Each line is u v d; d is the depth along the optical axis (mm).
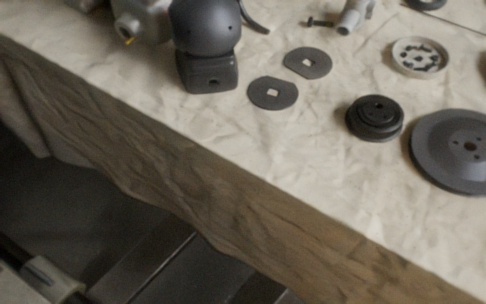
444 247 627
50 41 789
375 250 649
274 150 696
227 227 901
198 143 695
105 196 1498
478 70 791
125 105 737
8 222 1442
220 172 734
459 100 757
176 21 656
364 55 799
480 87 772
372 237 628
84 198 1492
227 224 890
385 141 705
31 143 1134
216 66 702
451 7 868
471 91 767
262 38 811
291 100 739
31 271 876
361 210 651
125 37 753
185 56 695
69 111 882
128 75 758
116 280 1235
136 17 728
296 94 746
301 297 970
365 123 697
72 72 753
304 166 684
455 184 660
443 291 628
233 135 706
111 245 1417
